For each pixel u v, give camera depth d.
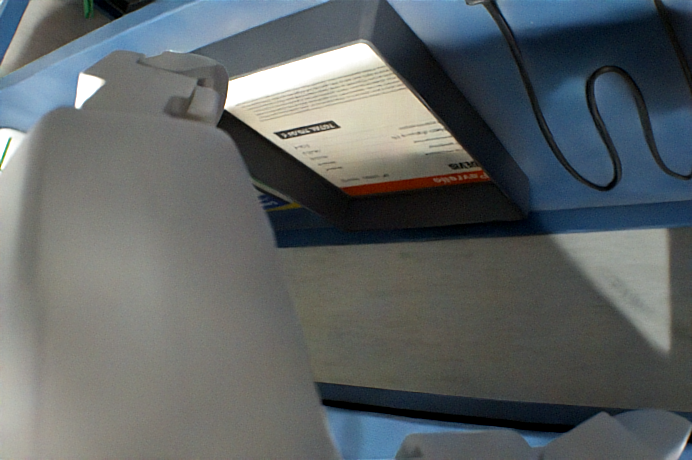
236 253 0.065
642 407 0.627
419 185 0.710
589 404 0.662
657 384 0.627
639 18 0.389
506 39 0.427
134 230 0.061
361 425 0.232
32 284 0.052
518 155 0.613
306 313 0.943
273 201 0.819
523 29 0.425
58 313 0.050
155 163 0.073
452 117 0.493
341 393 0.263
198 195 0.071
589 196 0.677
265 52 0.448
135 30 0.500
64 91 0.626
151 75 0.122
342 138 0.625
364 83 0.519
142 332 0.052
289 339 0.062
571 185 0.658
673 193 0.632
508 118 0.547
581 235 0.742
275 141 0.656
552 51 0.443
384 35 0.409
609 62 0.442
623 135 0.538
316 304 0.938
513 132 0.570
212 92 0.133
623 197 0.664
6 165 0.077
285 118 0.602
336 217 0.768
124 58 0.130
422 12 0.427
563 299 0.725
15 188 0.065
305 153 0.674
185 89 0.118
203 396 0.051
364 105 0.554
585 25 0.408
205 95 0.129
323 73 0.513
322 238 0.924
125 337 0.051
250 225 0.071
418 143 0.609
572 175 0.635
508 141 0.589
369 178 0.713
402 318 0.844
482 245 0.816
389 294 0.871
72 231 0.057
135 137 0.078
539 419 0.212
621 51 0.426
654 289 0.667
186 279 0.059
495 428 0.204
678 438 0.105
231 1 0.447
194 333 0.055
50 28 0.979
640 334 0.658
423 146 0.614
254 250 0.068
